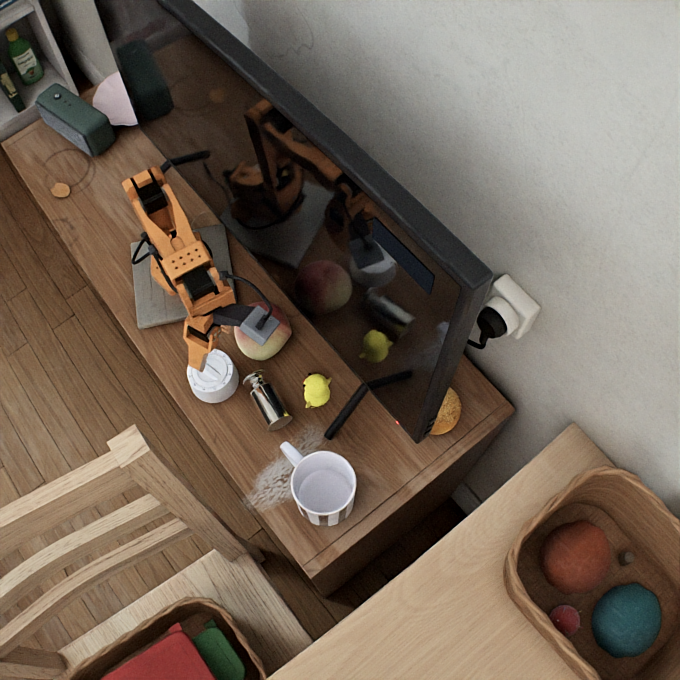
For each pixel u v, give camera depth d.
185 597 0.945
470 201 0.750
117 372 1.693
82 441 1.616
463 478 1.345
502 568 0.780
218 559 1.061
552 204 0.629
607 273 0.621
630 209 0.542
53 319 1.760
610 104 0.488
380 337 0.727
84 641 1.002
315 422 0.945
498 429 1.000
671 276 0.547
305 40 0.823
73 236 1.085
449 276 0.502
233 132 0.710
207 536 0.902
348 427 0.941
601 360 0.720
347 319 0.787
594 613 0.715
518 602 0.737
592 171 0.553
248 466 0.919
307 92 0.914
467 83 0.619
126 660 0.986
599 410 0.786
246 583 1.045
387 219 0.531
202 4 1.013
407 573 0.780
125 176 1.135
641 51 0.430
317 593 1.462
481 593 0.768
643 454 0.757
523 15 0.502
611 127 0.502
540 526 0.791
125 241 1.078
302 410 0.953
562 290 0.704
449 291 0.518
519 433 1.033
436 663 0.734
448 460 0.919
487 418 0.943
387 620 0.757
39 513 0.624
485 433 0.934
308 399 0.919
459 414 0.926
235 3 0.915
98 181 1.133
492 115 0.620
